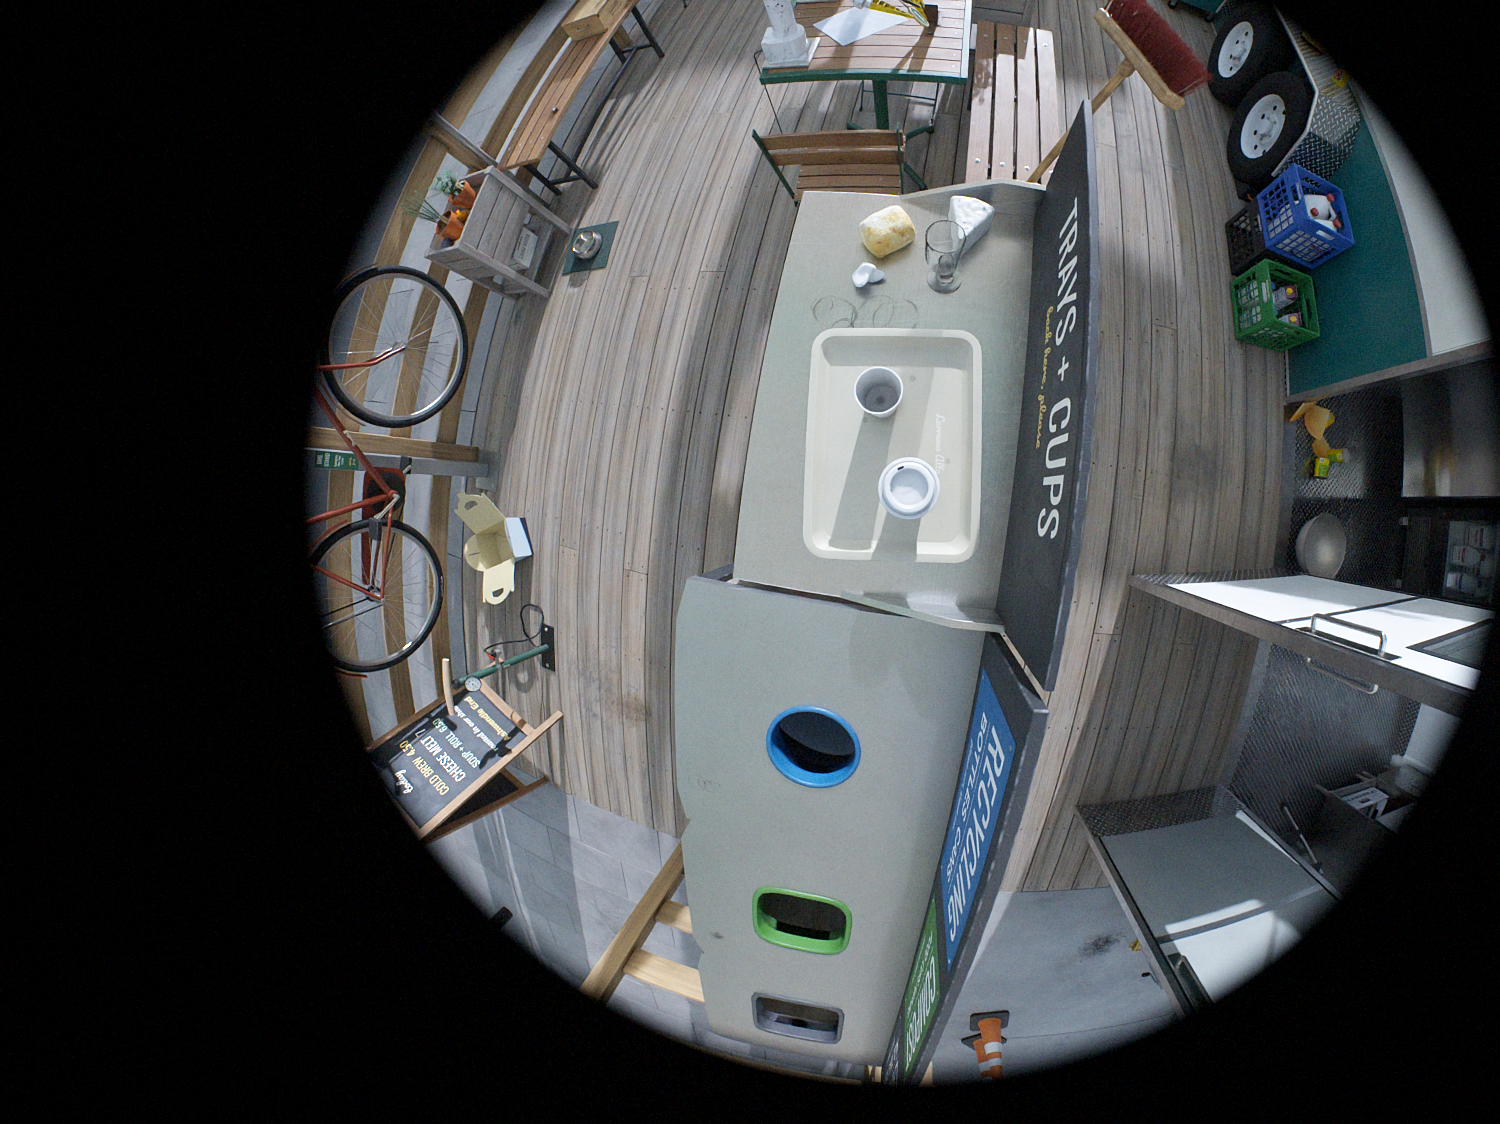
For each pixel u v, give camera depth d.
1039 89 1.257
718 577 0.762
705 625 0.707
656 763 1.646
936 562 0.703
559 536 1.693
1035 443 0.609
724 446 1.689
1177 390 1.665
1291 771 1.578
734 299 1.711
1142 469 1.655
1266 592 1.168
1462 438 1.119
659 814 1.636
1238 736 1.597
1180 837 1.276
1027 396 0.691
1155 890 1.028
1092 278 0.433
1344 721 1.579
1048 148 1.245
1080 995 1.541
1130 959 1.548
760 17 1.788
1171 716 1.613
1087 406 0.429
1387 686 0.474
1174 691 1.618
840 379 0.734
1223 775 1.590
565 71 1.321
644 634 1.669
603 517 1.692
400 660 1.022
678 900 1.614
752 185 1.732
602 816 1.639
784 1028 0.677
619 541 1.684
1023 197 0.684
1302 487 1.635
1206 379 1.662
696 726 0.701
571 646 1.673
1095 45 1.740
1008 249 0.741
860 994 0.668
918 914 0.678
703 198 1.735
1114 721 1.619
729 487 1.683
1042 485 0.549
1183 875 1.068
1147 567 1.641
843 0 0.992
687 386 1.701
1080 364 0.450
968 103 1.681
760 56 1.770
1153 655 1.626
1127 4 0.504
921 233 0.745
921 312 0.739
